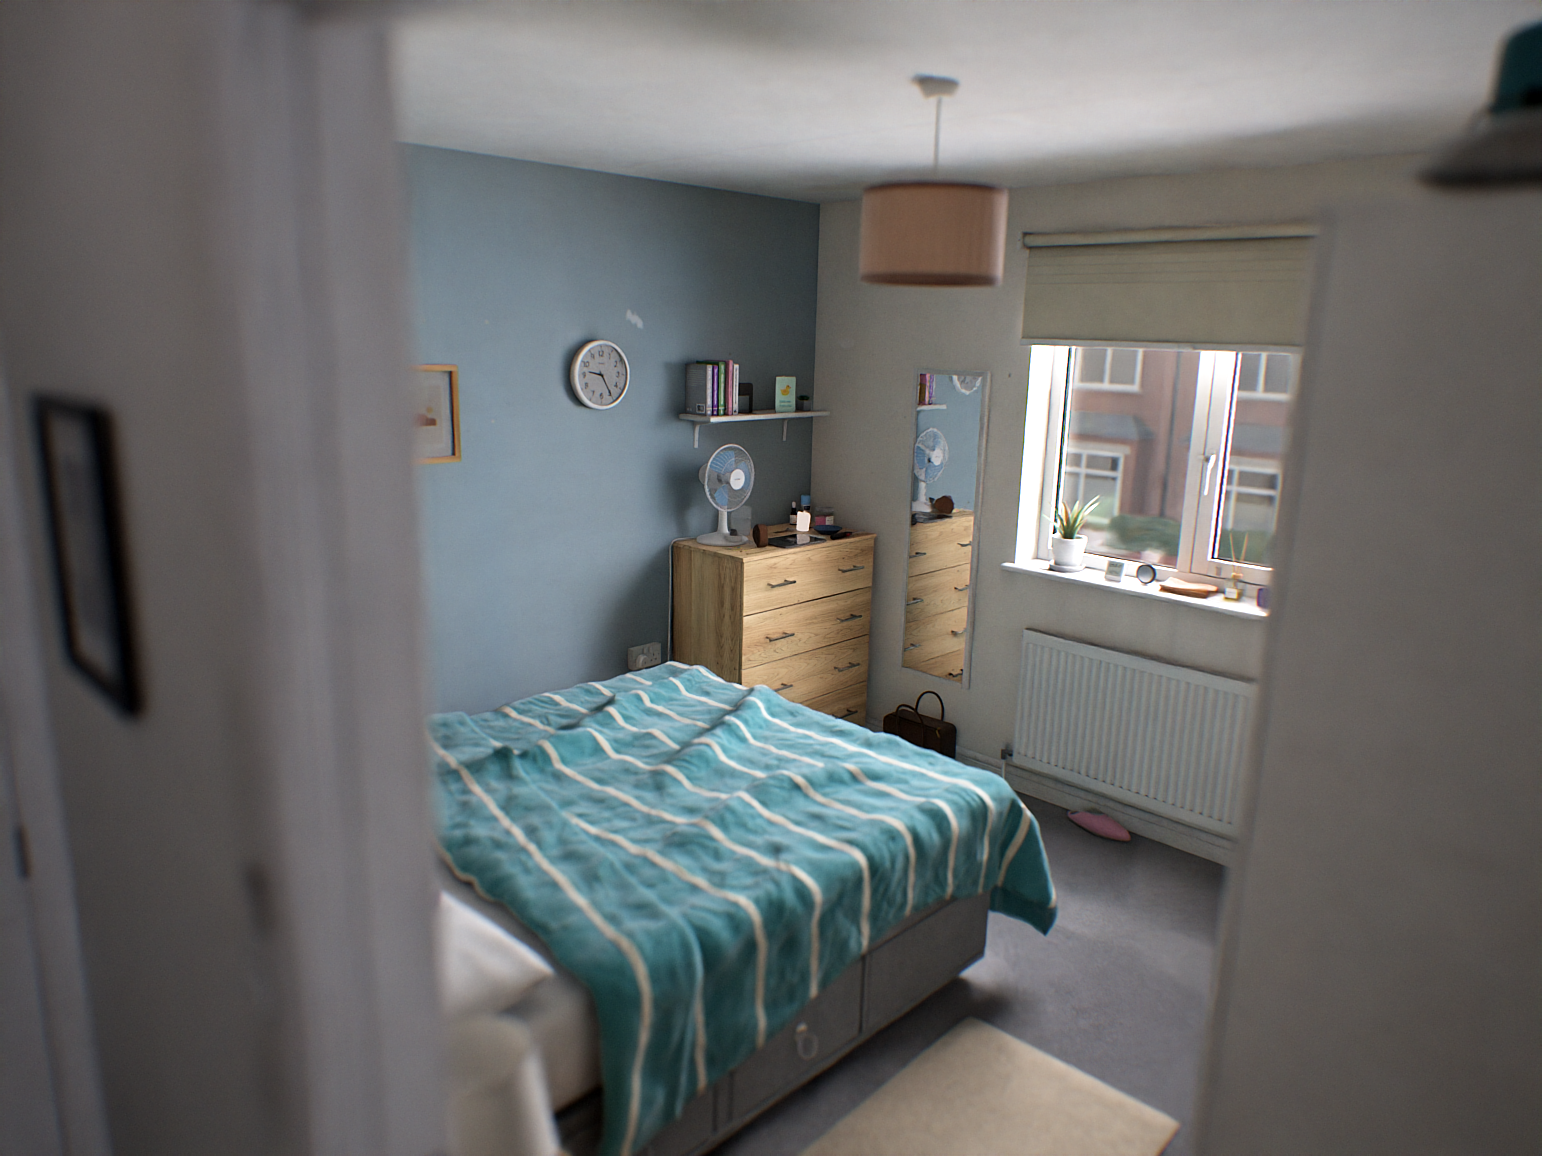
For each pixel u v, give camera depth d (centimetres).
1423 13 174.7
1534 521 106.6
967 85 234.1
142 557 103.8
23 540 142.5
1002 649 426.9
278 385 74.6
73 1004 157.0
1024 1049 272.4
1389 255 112.2
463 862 235.9
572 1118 199.3
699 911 219.9
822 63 218.1
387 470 81.5
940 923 283.2
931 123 277.5
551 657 400.6
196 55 72.2
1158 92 235.9
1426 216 109.4
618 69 227.4
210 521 88.2
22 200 117.1
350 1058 88.1
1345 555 119.5
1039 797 422.9
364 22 69.7
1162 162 329.1
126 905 130.7
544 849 241.1
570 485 393.0
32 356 124.2
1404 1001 121.9
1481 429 108.7
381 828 85.1
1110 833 389.4
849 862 245.2
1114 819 400.7
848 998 258.3
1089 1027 283.2
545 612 395.0
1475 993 116.5
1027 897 293.3
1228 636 361.7
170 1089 128.4
